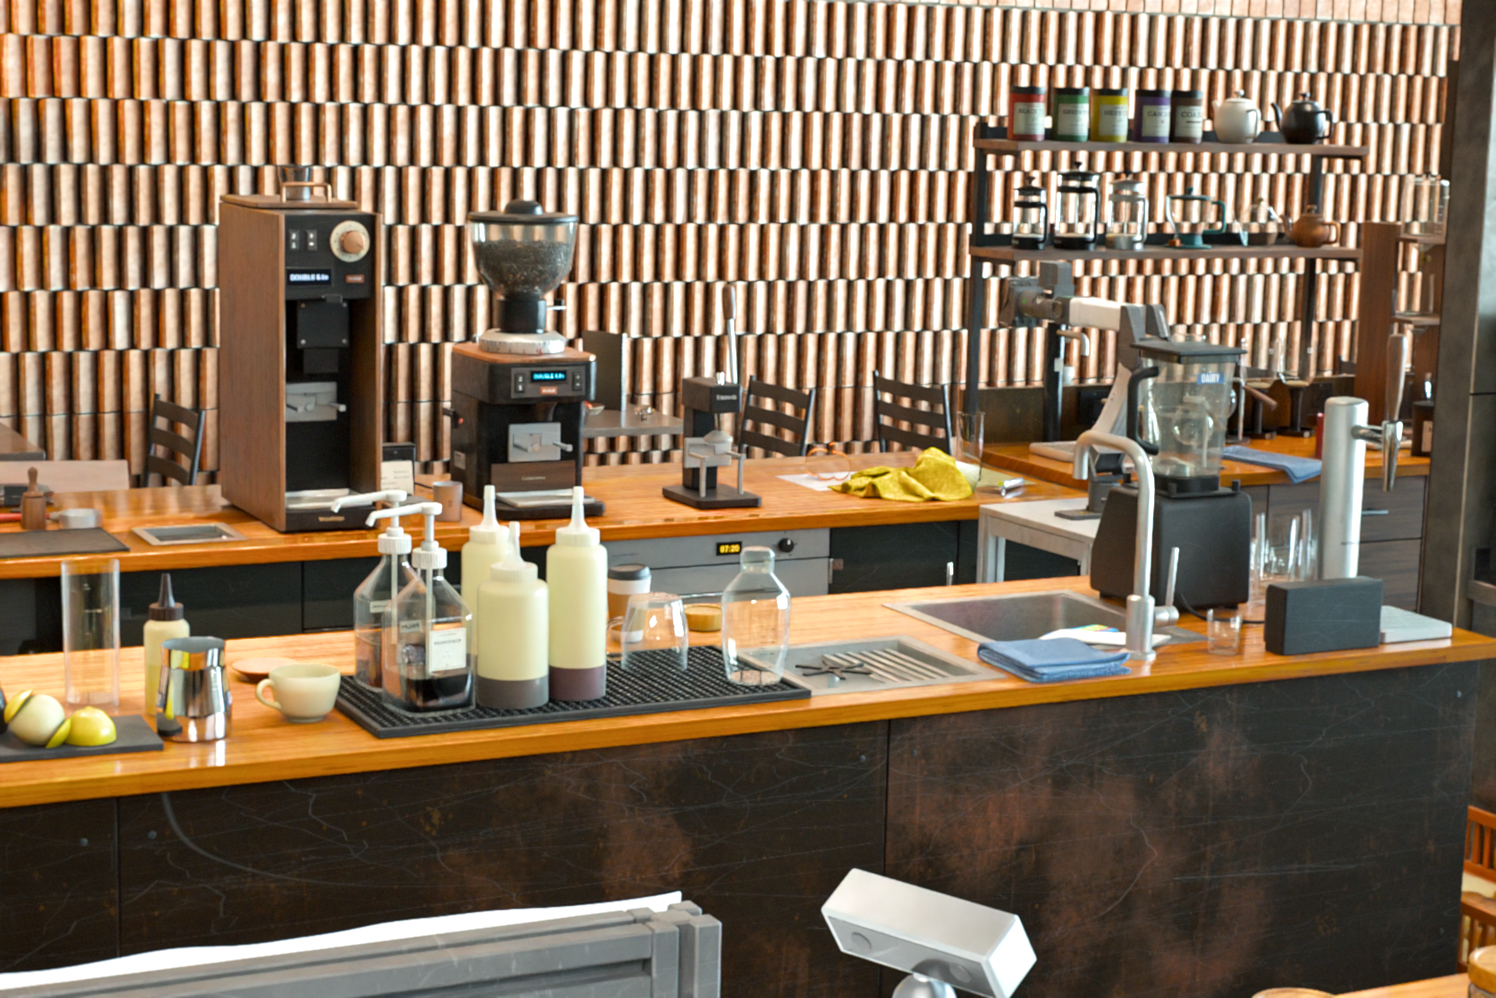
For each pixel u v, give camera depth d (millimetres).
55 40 7388
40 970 2995
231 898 3085
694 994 1377
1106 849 3658
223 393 5137
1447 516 4713
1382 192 9655
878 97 8630
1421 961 3963
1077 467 3823
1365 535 6016
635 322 8342
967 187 8858
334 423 5005
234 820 3071
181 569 4675
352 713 3241
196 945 3075
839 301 8658
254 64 7669
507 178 8071
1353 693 3815
